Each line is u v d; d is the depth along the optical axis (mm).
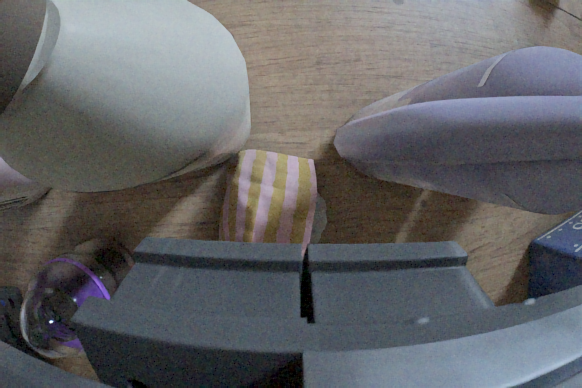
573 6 290
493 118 72
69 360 261
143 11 60
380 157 104
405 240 284
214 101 80
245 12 252
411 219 283
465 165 106
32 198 222
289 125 265
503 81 84
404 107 93
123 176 80
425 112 82
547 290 270
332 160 271
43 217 247
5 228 242
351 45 264
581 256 219
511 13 278
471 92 97
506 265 302
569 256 235
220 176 263
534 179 81
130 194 256
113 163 73
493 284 302
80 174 73
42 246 249
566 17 289
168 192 259
